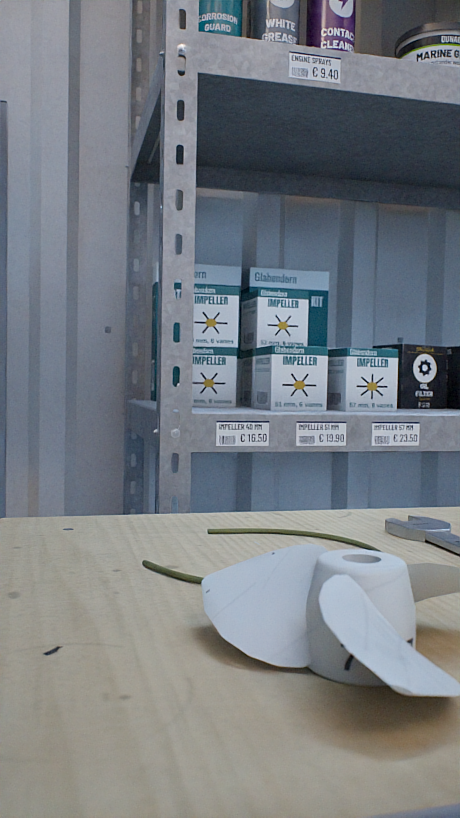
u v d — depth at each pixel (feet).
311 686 1.041
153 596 1.460
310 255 4.625
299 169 4.268
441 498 4.810
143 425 3.297
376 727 0.921
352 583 1.041
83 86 4.245
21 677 1.053
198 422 2.730
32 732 0.890
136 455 4.243
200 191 4.438
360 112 3.355
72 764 0.818
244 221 4.497
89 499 4.369
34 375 4.203
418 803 0.755
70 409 4.259
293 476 4.670
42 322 4.150
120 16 4.275
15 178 4.180
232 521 2.260
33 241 4.184
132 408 3.810
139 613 1.352
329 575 1.078
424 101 2.895
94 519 2.249
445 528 2.037
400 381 3.539
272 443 2.803
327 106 3.290
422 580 1.145
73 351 4.270
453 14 4.661
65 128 4.128
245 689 1.027
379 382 3.109
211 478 4.542
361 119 3.443
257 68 2.717
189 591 1.499
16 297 4.213
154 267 4.054
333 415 2.857
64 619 1.310
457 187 4.588
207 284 4.033
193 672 1.083
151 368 4.158
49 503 4.209
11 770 0.803
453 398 3.665
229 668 1.101
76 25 4.182
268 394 3.023
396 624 1.050
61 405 4.198
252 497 4.499
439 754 0.856
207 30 2.897
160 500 2.702
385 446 2.916
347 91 2.809
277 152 3.961
